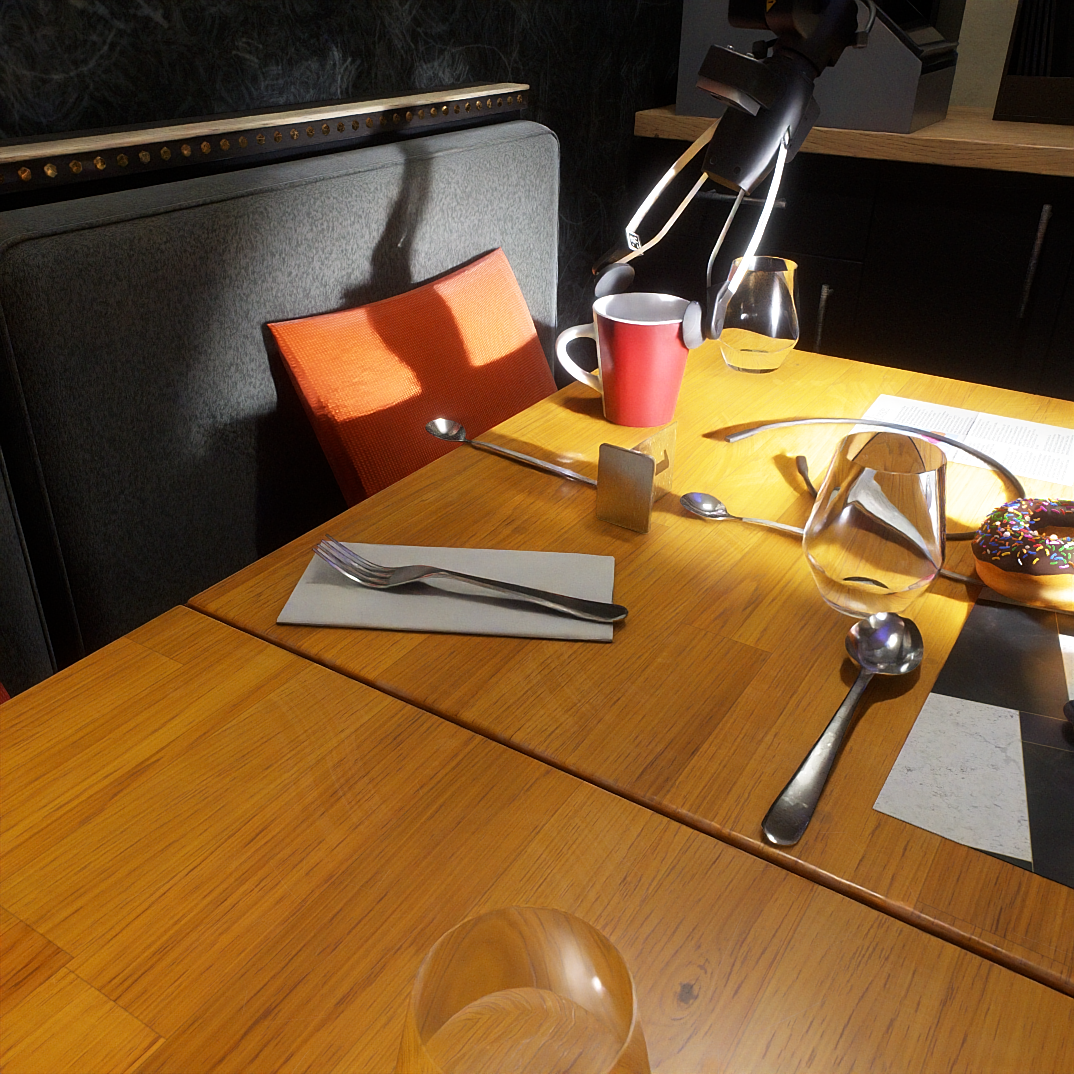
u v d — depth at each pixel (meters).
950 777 0.521
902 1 1.706
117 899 0.447
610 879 0.460
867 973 0.420
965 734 0.550
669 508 0.777
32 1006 0.402
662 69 1.930
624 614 0.632
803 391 0.997
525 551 0.707
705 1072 0.381
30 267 0.809
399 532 0.737
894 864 0.471
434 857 0.470
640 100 1.891
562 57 1.644
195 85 1.090
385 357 1.068
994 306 1.668
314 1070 0.380
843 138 1.665
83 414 0.880
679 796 0.506
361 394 1.045
